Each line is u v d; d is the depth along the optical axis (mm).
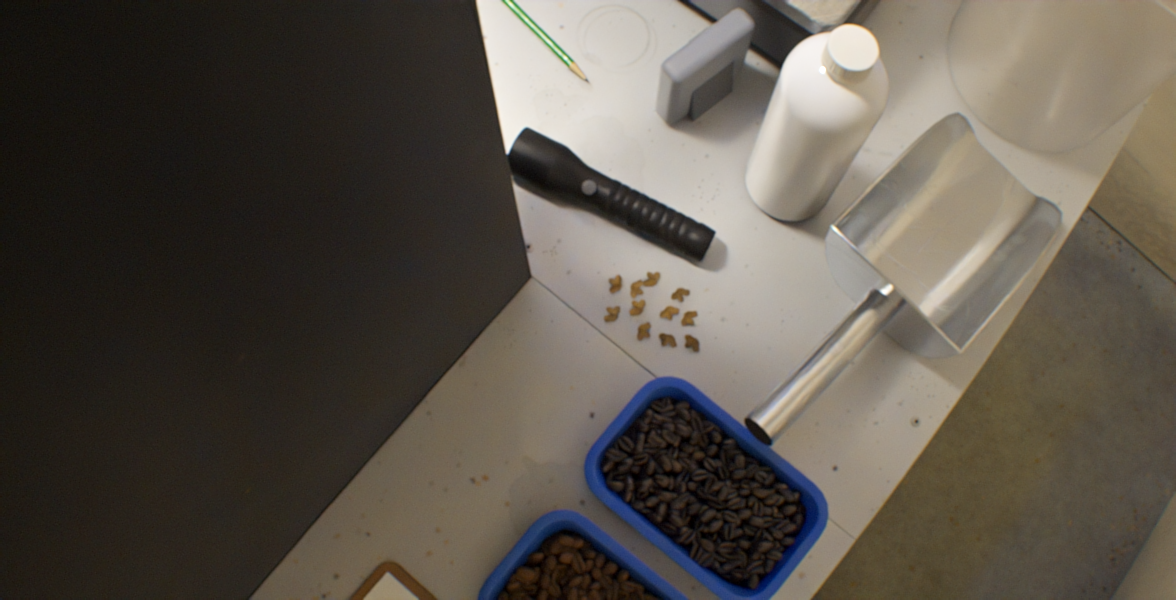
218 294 336
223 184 293
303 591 634
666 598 618
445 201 462
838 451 662
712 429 643
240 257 333
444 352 637
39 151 212
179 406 366
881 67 547
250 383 410
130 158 245
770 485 643
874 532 1405
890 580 1386
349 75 314
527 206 706
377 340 513
